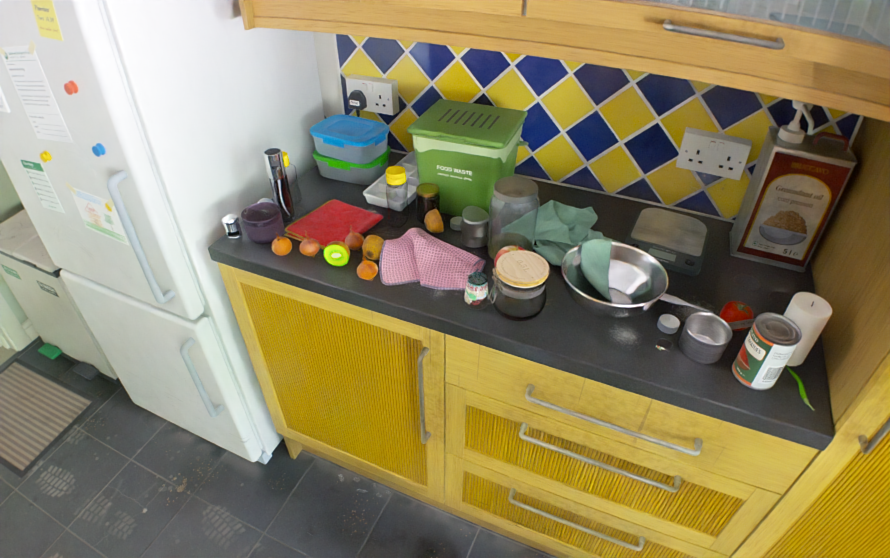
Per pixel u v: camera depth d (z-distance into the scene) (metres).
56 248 1.409
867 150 0.948
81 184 1.146
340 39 1.415
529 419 1.106
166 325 1.380
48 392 2.033
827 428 0.806
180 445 1.862
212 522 1.643
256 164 1.354
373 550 1.580
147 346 1.523
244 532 1.620
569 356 0.938
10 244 1.786
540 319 1.011
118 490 1.720
